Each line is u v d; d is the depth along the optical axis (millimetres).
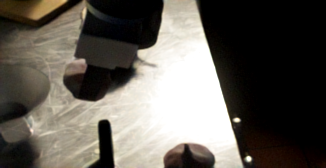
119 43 631
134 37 637
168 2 1125
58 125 894
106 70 695
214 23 2585
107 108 913
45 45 1055
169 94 925
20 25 1111
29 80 900
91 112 910
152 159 824
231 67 2345
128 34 638
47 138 875
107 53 647
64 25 1098
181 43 1023
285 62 2338
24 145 869
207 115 881
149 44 671
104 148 515
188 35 1039
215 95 913
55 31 1086
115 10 617
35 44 1060
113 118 895
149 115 892
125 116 896
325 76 2253
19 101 906
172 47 1017
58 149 856
